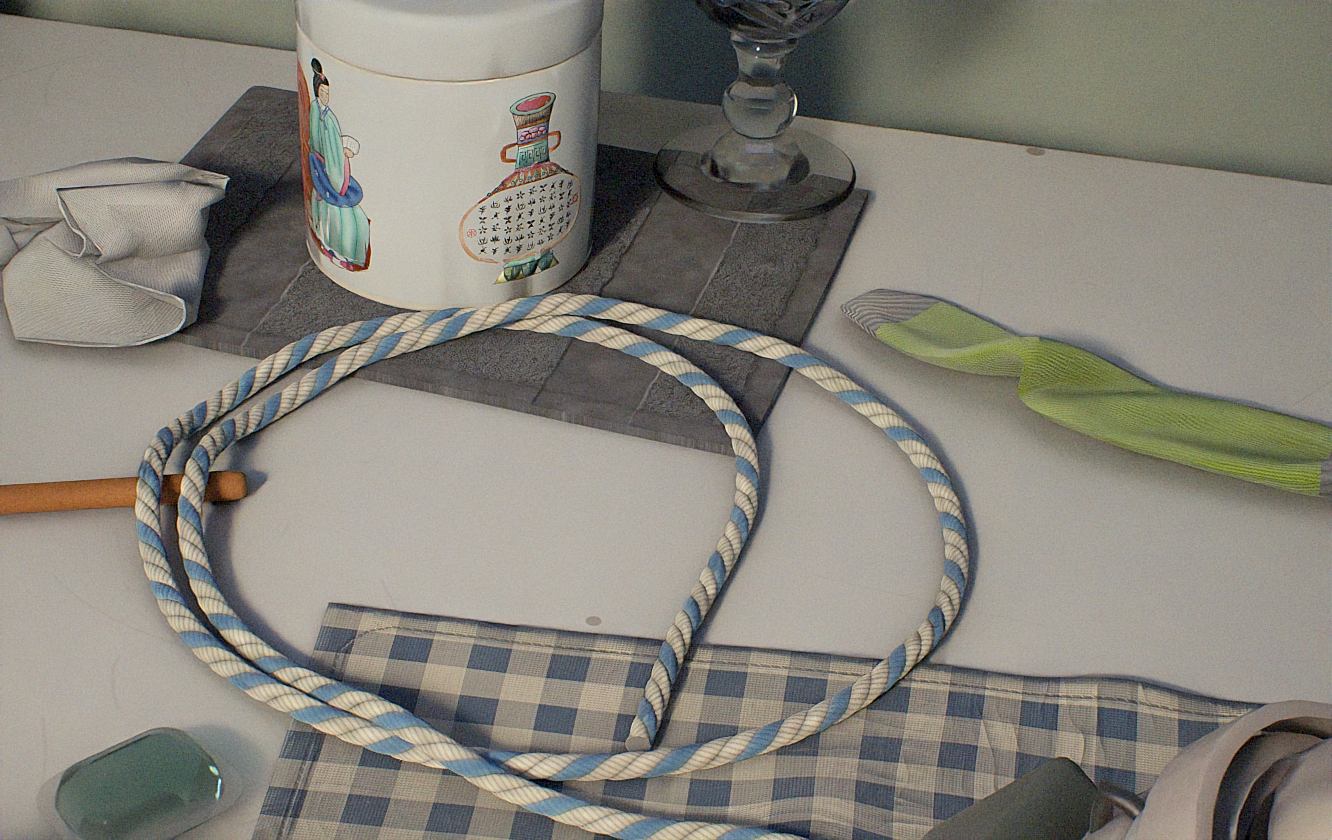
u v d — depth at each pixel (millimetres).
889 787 751
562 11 896
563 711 773
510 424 898
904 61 1260
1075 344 957
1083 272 1000
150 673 781
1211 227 1033
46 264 941
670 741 765
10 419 887
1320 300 990
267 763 751
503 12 886
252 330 932
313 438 885
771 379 921
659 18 1272
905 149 1075
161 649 790
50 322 926
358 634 797
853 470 884
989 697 786
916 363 941
